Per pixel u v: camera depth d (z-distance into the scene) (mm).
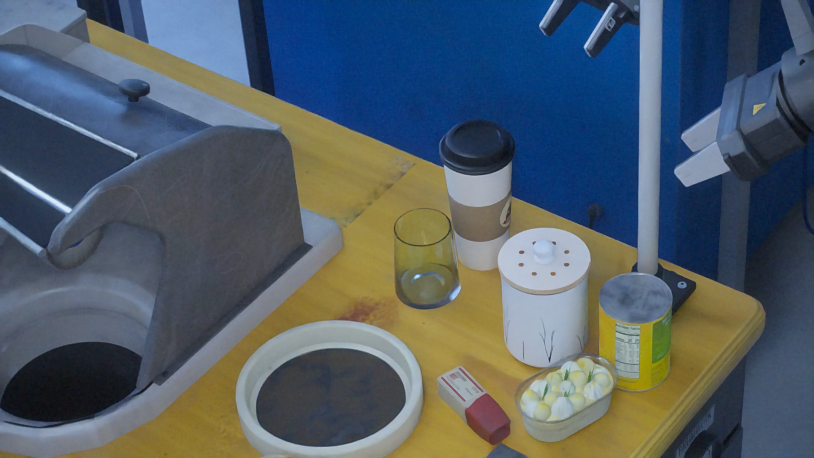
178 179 1941
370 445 1959
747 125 1708
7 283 2166
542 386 1977
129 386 2215
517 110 3147
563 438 1975
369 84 3344
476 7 3065
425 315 2136
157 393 2033
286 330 2132
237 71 4024
